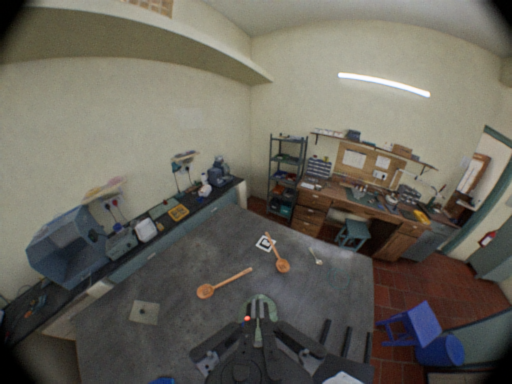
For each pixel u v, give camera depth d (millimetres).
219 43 526
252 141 1992
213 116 1213
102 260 312
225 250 663
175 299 357
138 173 705
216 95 1123
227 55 649
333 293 401
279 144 1753
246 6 486
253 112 1732
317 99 1190
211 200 1041
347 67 790
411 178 850
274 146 1827
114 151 490
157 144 790
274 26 803
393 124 794
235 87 1300
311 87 1147
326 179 1464
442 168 518
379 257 995
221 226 839
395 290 620
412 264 771
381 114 837
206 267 548
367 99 858
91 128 302
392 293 609
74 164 255
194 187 1201
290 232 799
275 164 1960
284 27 805
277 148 1816
